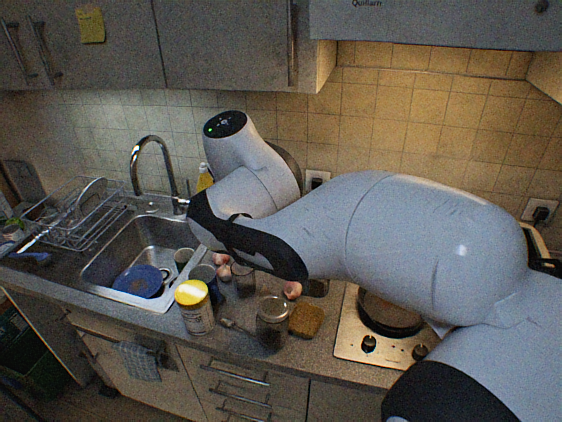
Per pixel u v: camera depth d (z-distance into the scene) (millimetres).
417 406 176
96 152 1394
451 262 199
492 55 788
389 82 908
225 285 1004
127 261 1281
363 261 257
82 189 1581
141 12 689
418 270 215
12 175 1701
